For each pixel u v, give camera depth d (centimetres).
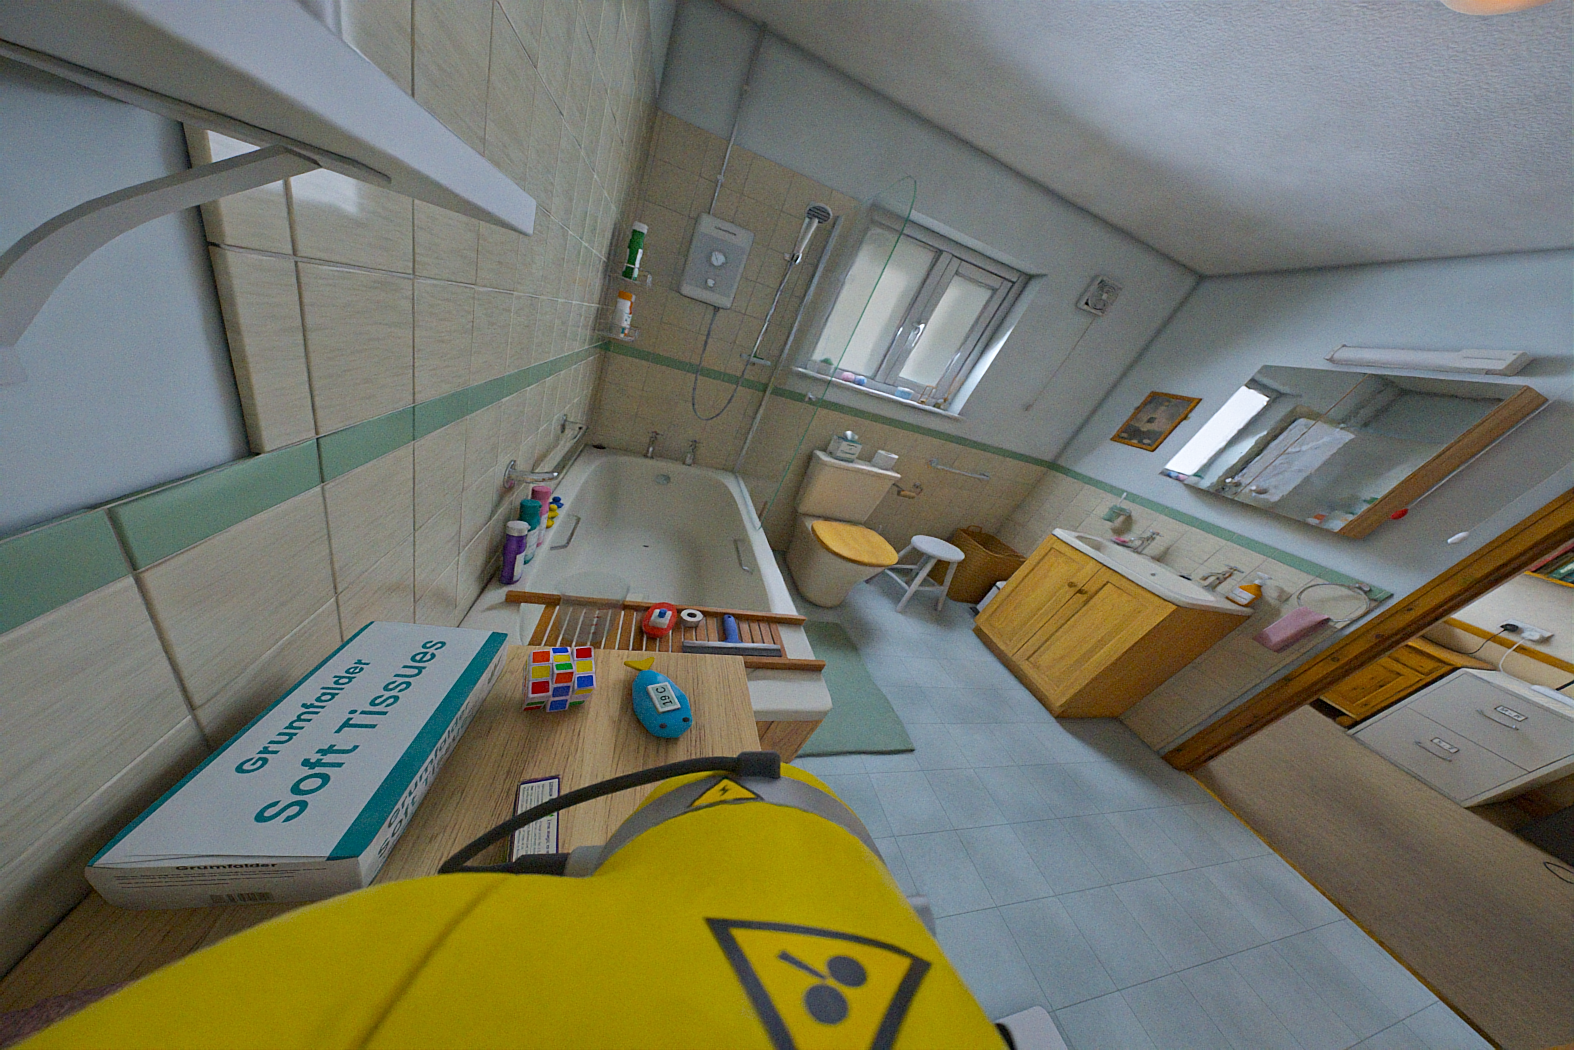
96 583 22.4
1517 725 212.4
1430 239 145.5
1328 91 105.6
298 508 34.9
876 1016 5.2
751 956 5.8
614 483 208.8
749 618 112.6
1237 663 173.9
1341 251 166.6
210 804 26.7
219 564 29.1
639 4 90.8
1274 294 194.2
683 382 201.8
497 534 95.9
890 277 206.3
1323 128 116.1
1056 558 205.2
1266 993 110.5
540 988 5.2
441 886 6.9
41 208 17.7
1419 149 113.6
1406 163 119.0
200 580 28.1
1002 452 262.1
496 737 41.7
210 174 14.8
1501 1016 122.6
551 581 138.9
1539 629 243.0
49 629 20.9
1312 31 93.5
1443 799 221.6
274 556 33.7
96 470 21.9
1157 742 190.6
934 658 209.1
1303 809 182.5
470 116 43.1
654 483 217.3
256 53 8.4
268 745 30.4
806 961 5.8
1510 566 127.4
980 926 106.1
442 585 71.3
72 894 25.6
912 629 228.5
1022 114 145.4
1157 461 220.3
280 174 16.0
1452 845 188.6
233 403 28.1
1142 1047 93.2
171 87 11.9
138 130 19.9
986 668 213.9
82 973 23.6
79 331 19.8
